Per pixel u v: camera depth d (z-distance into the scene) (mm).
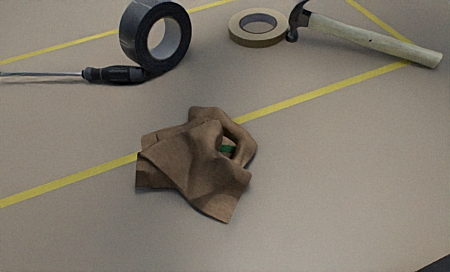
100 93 584
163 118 534
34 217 430
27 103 578
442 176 434
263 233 397
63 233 413
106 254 392
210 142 385
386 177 438
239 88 571
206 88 576
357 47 628
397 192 423
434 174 437
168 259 384
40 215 431
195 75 601
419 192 421
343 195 424
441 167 443
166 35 616
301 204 420
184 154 421
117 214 426
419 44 622
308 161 462
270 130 504
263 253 382
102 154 493
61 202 442
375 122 502
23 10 805
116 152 493
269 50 638
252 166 462
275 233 397
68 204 440
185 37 603
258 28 691
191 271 373
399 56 579
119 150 496
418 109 514
